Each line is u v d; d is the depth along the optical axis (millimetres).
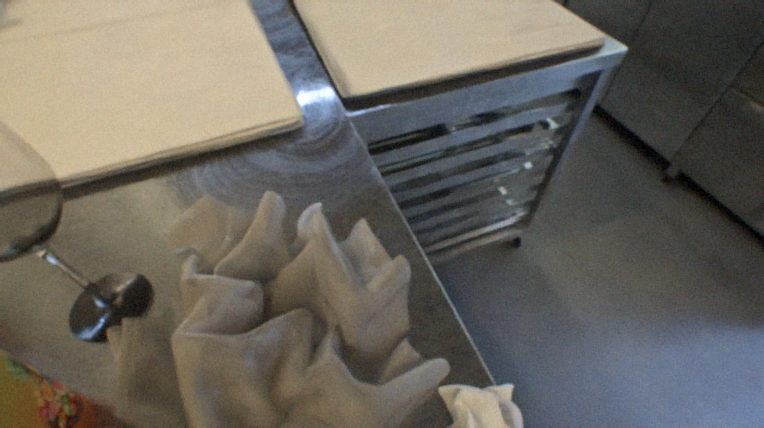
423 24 888
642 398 1131
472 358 318
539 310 1307
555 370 1183
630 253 1447
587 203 1603
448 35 854
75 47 618
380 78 749
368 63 784
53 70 576
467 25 882
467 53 804
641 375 1171
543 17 903
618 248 1461
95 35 643
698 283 1365
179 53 603
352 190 438
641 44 1509
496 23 887
